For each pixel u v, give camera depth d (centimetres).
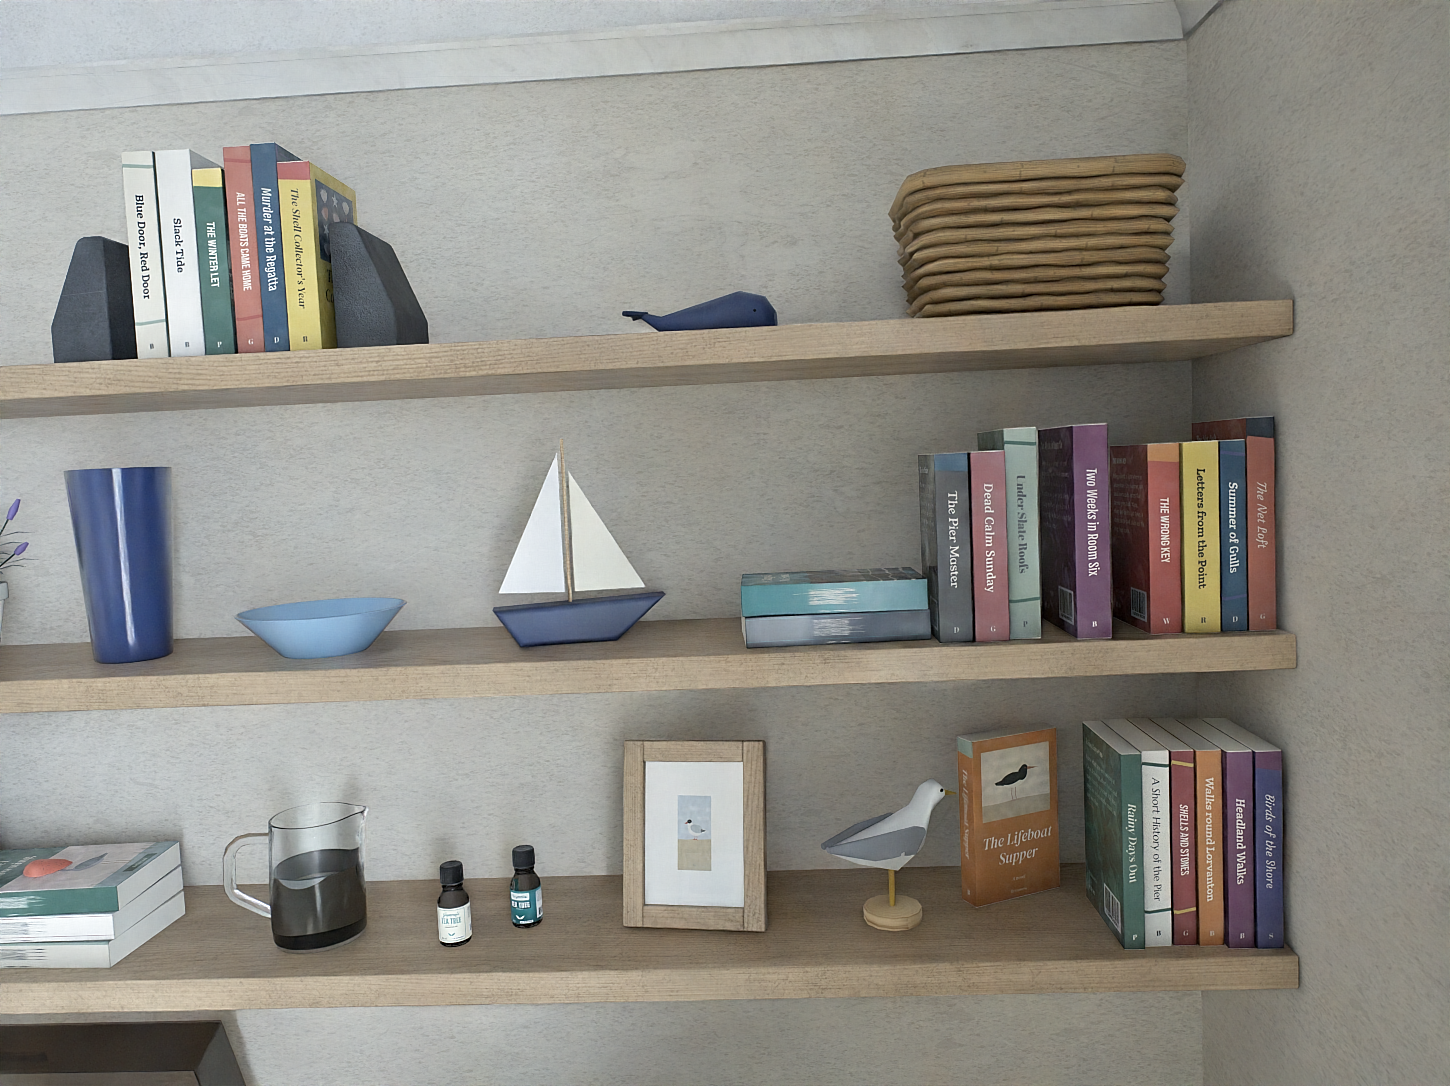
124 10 120.9
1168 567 98.2
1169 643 96.5
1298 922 98.4
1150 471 97.7
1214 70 108.8
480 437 122.4
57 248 123.2
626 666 99.0
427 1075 128.1
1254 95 100.2
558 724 124.3
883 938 105.3
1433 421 75.1
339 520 123.9
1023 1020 124.1
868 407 120.0
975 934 105.3
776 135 118.4
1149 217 96.9
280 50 118.2
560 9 118.6
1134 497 101.6
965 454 97.7
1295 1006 99.7
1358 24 82.4
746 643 101.3
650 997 101.2
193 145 121.6
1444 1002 76.7
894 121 117.7
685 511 121.8
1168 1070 123.7
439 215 120.8
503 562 123.3
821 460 120.7
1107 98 116.4
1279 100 95.5
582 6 118.4
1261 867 98.9
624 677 99.1
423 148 120.4
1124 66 116.1
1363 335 83.5
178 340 101.8
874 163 118.1
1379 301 81.1
